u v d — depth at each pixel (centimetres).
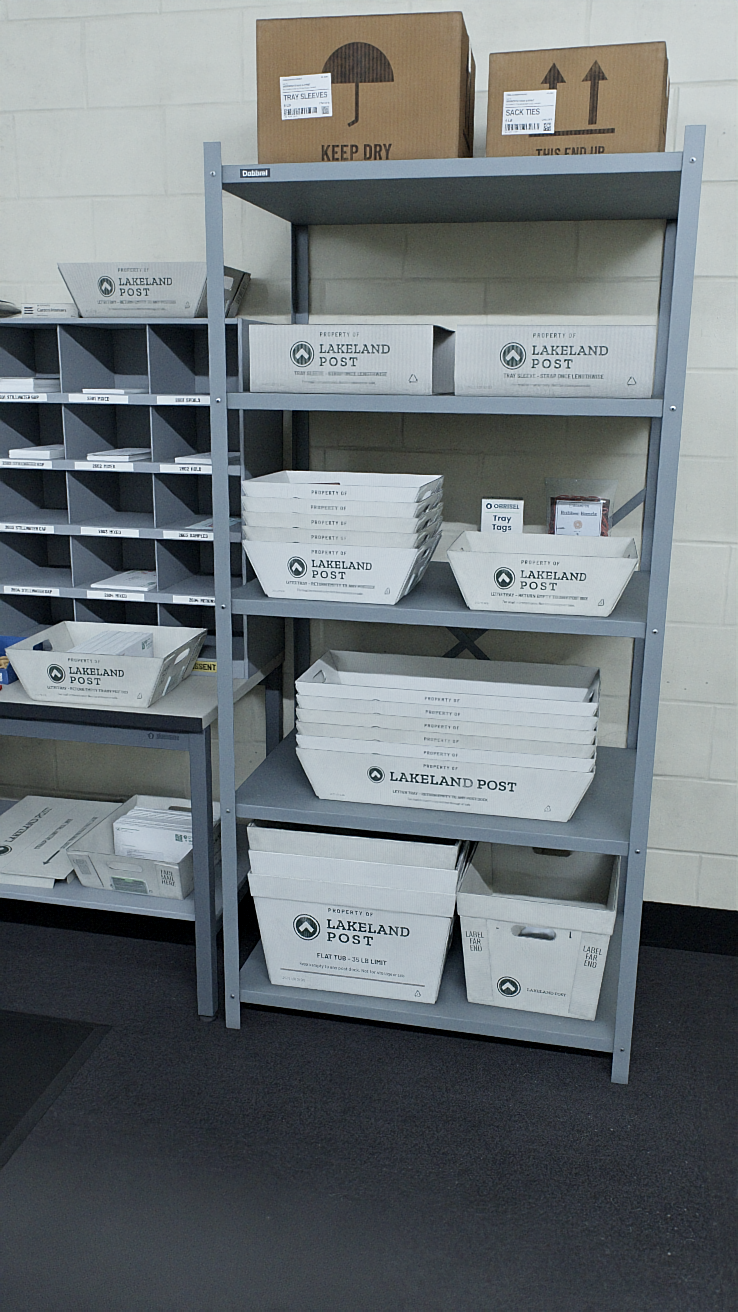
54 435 288.9
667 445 199.3
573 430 262.2
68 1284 180.2
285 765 261.2
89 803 306.2
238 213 266.7
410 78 206.0
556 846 223.8
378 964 243.7
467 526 273.5
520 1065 239.1
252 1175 205.2
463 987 251.1
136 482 287.2
